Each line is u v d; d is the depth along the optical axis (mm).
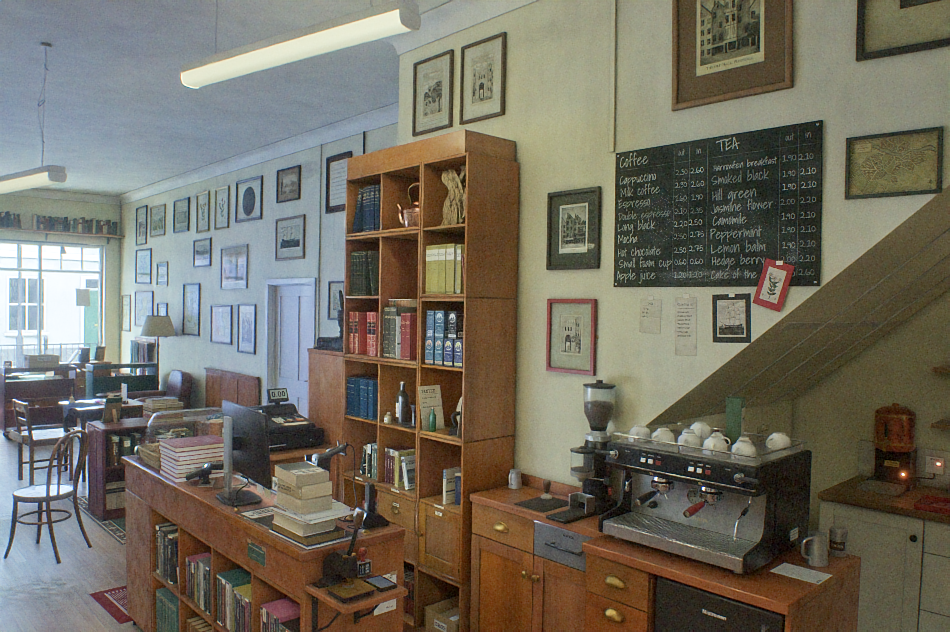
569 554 3155
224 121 6846
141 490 3795
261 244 8233
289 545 2595
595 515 3253
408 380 4270
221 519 3045
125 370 11843
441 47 4306
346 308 4386
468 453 3627
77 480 5220
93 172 9616
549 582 3250
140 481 3805
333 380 4477
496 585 3499
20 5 4084
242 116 6657
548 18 3685
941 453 3769
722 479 2569
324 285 7233
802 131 2730
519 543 3376
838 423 4180
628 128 3330
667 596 2605
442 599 3997
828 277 2672
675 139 3149
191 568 3372
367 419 4236
